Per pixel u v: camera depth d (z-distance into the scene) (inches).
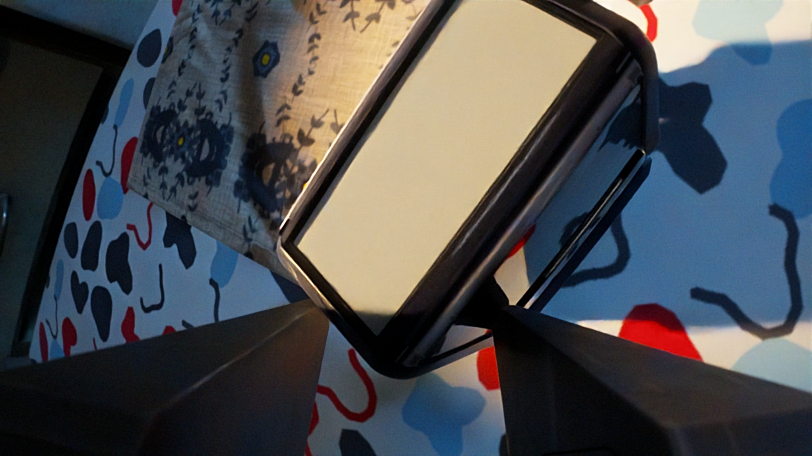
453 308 3.64
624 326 6.81
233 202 11.35
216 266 11.56
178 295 12.35
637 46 3.06
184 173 12.57
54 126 20.63
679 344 6.36
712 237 6.25
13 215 21.62
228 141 11.67
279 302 10.35
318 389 9.62
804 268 5.49
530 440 3.27
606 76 3.11
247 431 2.50
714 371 2.13
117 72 22.18
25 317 29.58
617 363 2.43
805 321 5.41
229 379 2.26
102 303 14.82
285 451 3.30
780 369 5.53
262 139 11.01
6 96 17.71
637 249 6.81
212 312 11.53
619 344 2.91
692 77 6.51
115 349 2.29
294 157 10.42
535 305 7.36
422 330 3.71
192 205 12.24
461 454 7.93
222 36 12.34
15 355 33.21
